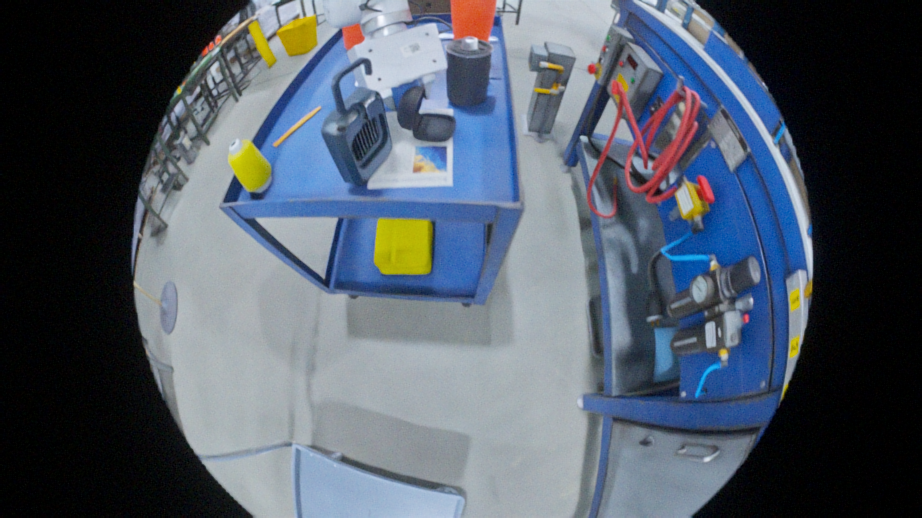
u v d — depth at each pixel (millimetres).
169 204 1129
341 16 246
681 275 469
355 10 246
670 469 323
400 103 377
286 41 1549
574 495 753
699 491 196
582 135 1037
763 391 181
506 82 513
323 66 553
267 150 436
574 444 845
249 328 923
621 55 538
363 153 376
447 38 596
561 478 789
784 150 171
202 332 874
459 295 869
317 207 369
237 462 647
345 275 871
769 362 191
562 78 1023
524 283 1069
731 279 275
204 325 889
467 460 816
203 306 923
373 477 614
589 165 974
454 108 481
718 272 303
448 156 435
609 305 789
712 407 300
